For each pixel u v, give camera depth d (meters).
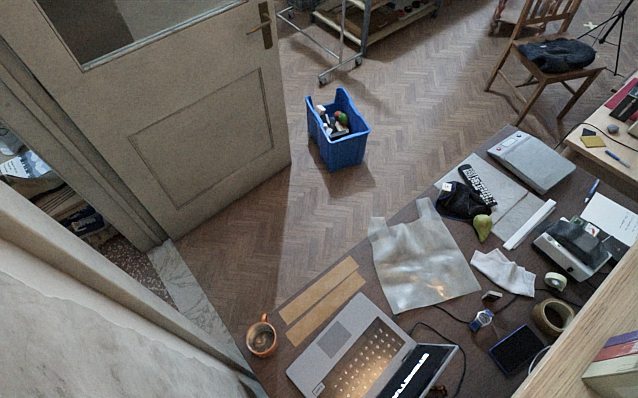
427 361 0.832
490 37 3.070
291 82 2.778
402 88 2.714
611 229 1.188
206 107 1.544
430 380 0.750
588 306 0.554
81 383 0.263
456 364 0.966
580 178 1.310
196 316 1.771
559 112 2.538
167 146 1.537
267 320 1.007
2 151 1.784
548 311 1.041
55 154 1.265
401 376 0.878
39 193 1.622
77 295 0.355
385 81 2.764
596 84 2.701
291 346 0.999
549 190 1.282
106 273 0.421
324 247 1.973
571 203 1.249
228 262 1.932
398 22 3.032
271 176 2.259
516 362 0.956
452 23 3.203
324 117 2.280
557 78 2.091
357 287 1.091
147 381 0.382
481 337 1.004
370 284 1.097
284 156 2.200
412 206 1.254
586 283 1.086
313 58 2.947
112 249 1.989
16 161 1.763
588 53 2.045
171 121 1.466
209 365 0.748
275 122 1.921
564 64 2.045
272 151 2.078
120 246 1.998
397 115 2.550
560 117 2.490
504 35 3.083
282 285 1.854
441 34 3.109
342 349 0.975
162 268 1.919
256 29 1.369
